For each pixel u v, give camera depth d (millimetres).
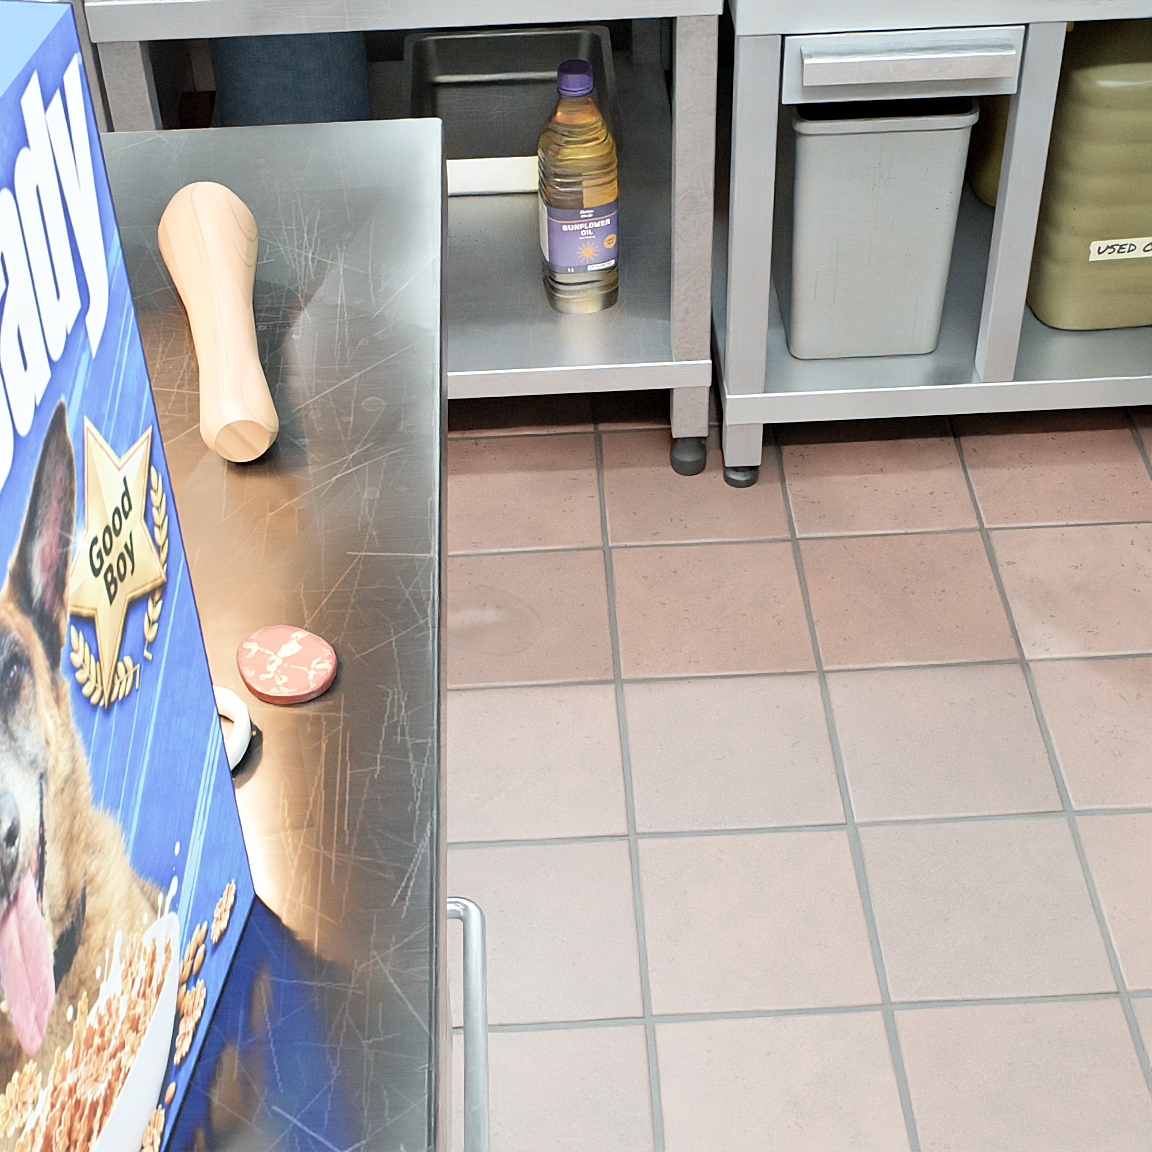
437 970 630
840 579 2127
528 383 2162
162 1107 576
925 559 2147
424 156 999
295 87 2362
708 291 2095
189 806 576
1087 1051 1683
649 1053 1694
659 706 1995
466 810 1898
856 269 2116
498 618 2095
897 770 1922
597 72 2592
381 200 969
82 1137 514
